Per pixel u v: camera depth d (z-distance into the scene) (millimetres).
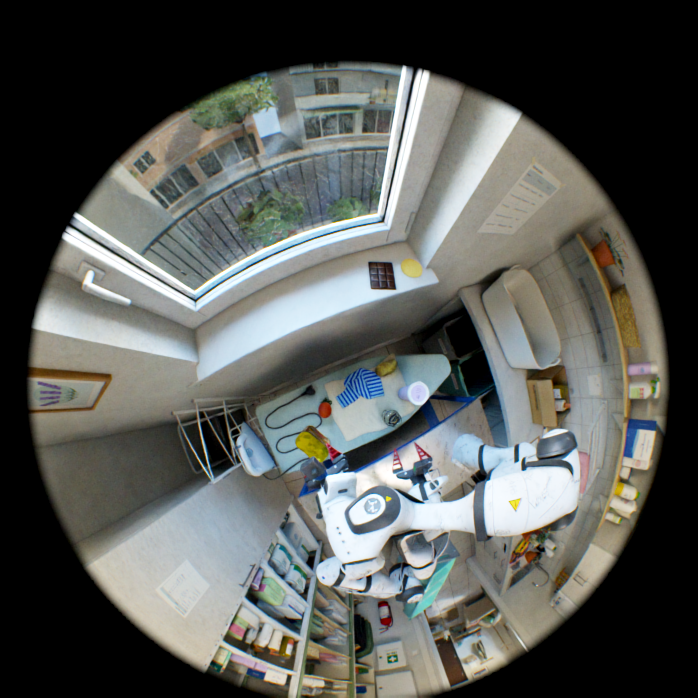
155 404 558
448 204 261
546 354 653
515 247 415
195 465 1108
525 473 188
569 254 338
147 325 282
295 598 743
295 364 1119
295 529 1432
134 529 235
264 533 929
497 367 772
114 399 298
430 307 994
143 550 195
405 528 308
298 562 1105
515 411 766
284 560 985
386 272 490
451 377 1333
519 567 719
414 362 797
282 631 405
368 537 259
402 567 526
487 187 162
